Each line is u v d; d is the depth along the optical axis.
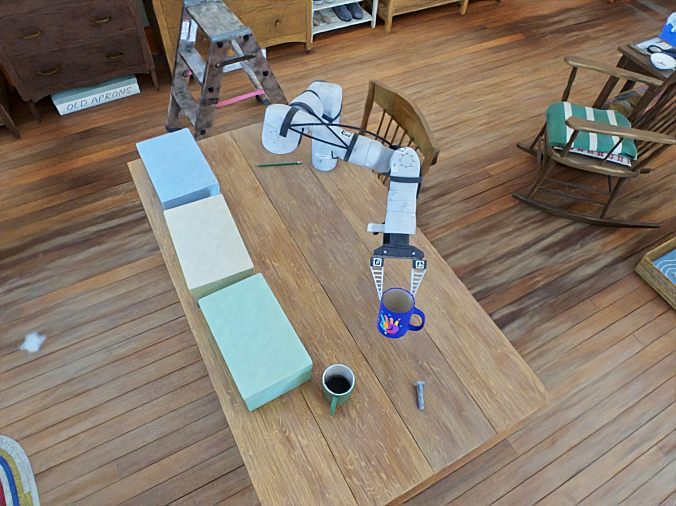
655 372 2.072
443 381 1.235
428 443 1.140
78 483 1.713
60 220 2.445
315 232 1.516
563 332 2.186
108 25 2.664
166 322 2.122
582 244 2.495
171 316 2.141
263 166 1.686
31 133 2.838
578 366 2.076
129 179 2.639
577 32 3.852
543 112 3.172
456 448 1.135
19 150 2.745
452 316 1.353
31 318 2.103
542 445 1.866
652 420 1.942
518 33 3.792
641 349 2.146
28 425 1.827
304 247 1.478
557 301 2.275
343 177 1.669
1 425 1.821
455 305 1.375
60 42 2.606
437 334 1.317
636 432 1.909
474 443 1.144
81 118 2.938
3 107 2.629
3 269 2.251
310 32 3.318
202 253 1.309
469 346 1.299
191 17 2.303
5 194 2.537
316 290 1.386
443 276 1.434
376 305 1.364
